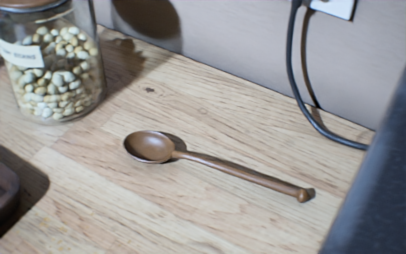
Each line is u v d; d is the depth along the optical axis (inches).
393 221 3.19
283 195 16.42
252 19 18.63
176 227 15.53
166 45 22.01
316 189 16.59
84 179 16.76
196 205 16.11
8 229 15.30
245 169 17.16
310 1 16.34
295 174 17.03
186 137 18.15
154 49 21.68
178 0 19.94
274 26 18.31
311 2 16.35
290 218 15.80
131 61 21.10
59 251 14.83
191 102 19.41
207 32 20.25
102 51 21.56
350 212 3.28
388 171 3.48
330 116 18.98
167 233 15.37
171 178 16.86
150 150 17.60
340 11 15.98
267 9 17.98
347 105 18.84
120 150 17.68
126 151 17.00
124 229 15.44
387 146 3.67
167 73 20.58
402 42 15.89
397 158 3.57
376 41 16.41
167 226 15.55
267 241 15.21
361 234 3.12
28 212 15.77
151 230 15.44
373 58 16.90
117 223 15.59
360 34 16.58
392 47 16.22
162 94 19.70
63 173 16.92
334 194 16.45
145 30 22.10
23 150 17.60
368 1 15.63
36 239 15.09
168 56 21.35
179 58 21.26
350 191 3.47
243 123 18.66
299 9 17.26
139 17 21.76
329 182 16.80
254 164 17.32
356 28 16.52
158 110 19.08
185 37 21.09
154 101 19.42
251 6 18.27
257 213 15.92
